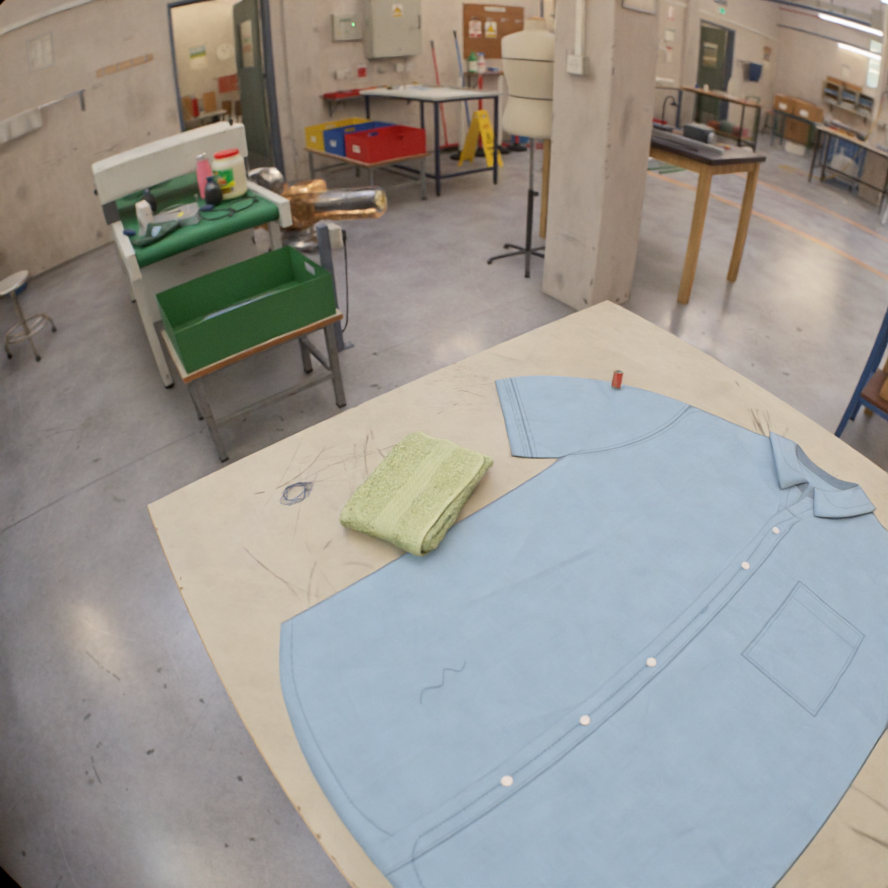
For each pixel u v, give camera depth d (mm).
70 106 3081
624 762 425
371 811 395
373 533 618
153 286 2281
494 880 346
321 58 4254
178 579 581
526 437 757
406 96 3851
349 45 4321
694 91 6537
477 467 674
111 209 2035
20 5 2162
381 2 4026
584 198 2358
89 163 3507
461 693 488
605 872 344
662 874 335
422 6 4433
